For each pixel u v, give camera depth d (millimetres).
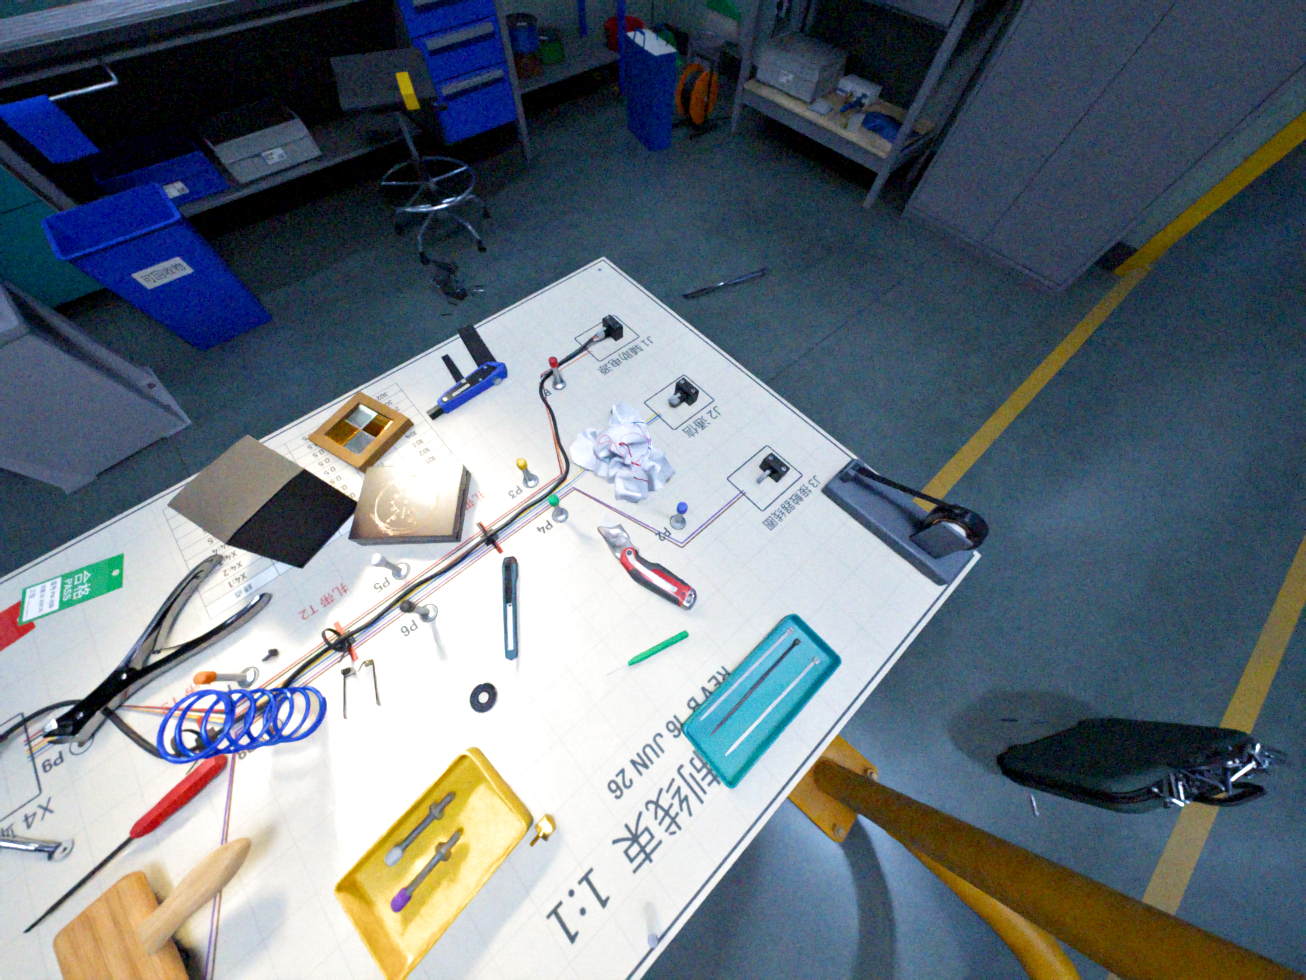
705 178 2361
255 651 461
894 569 517
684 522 538
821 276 2020
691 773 420
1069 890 464
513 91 2073
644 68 2188
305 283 1926
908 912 1017
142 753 418
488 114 2071
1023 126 1714
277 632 470
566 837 396
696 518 541
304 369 1707
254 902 372
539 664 461
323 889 376
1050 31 1525
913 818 715
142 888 354
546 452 579
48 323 1376
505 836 393
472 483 556
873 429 1636
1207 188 1731
